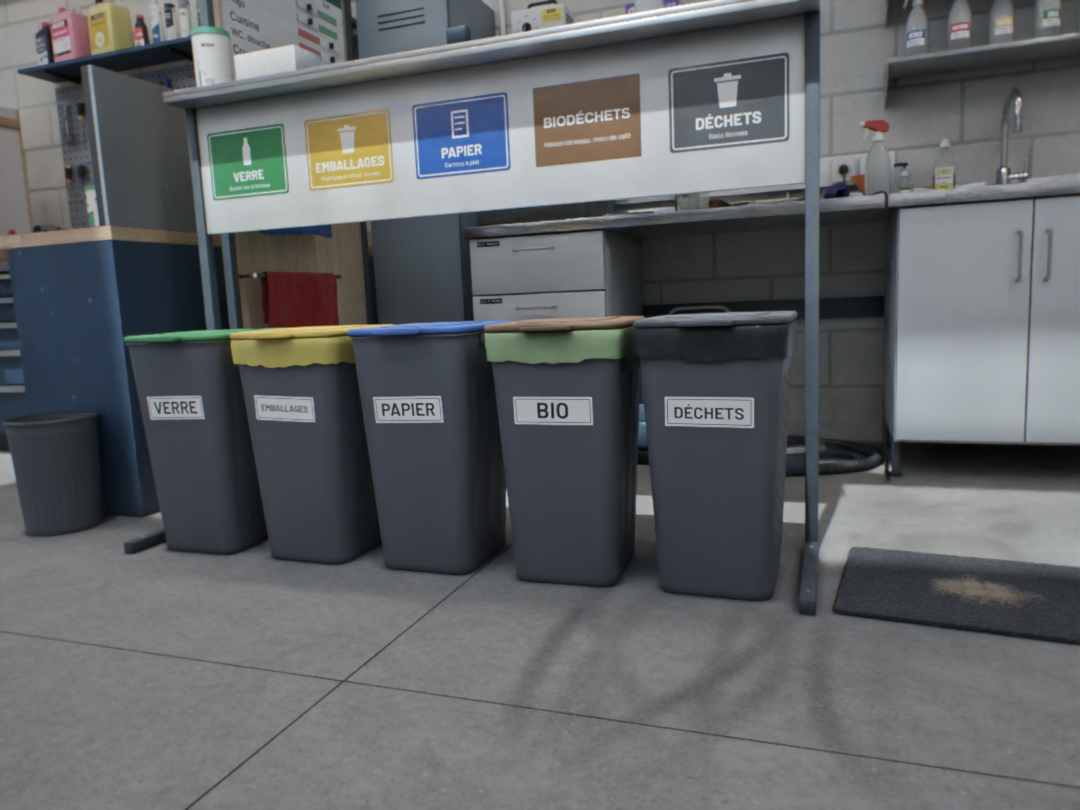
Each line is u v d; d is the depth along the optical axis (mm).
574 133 1946
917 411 2509
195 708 1276
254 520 2135
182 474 2064
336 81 2098
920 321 2470
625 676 1320
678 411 1590
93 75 2319
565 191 1974
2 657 1501
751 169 1819
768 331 1492
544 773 1060
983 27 2844
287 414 1914
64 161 4357
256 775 1085
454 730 1176
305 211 2236
